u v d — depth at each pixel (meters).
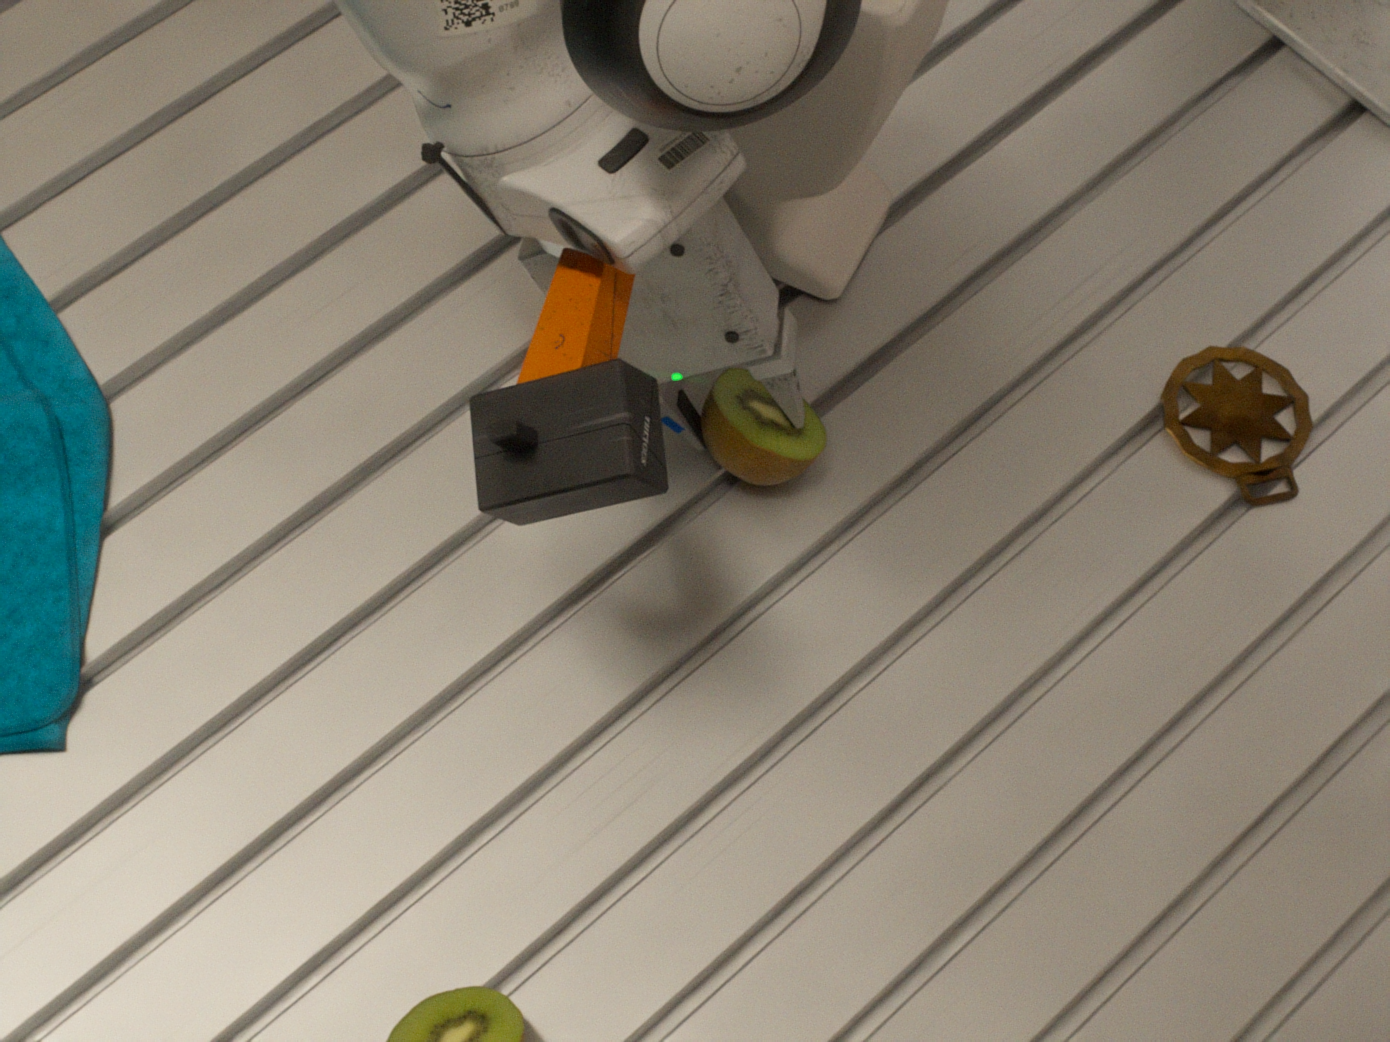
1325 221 1.093
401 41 0.786
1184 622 0.985
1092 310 1.061
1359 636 0.987
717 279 0.895
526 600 0.974
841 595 0.983
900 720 0.956
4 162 1.068
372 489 0.995
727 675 0.962
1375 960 0.917
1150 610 0.987
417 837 0.920
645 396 0.810
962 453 1.020
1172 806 0.944
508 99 0.806
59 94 1.089
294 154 1.094
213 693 0.946
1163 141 1.126
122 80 1.095
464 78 0.797
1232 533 1.008
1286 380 1.044
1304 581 0.998
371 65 1.107
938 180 1.107
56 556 0.964
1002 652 0.974
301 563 0.976
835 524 0.999
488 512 0.813
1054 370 1.045
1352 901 0.928
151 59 1.102
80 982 0.886
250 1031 0.891
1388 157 1.114
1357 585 0.999
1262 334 1.074
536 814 0.928
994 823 0.936
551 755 0.940
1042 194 1.092
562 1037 0.884
